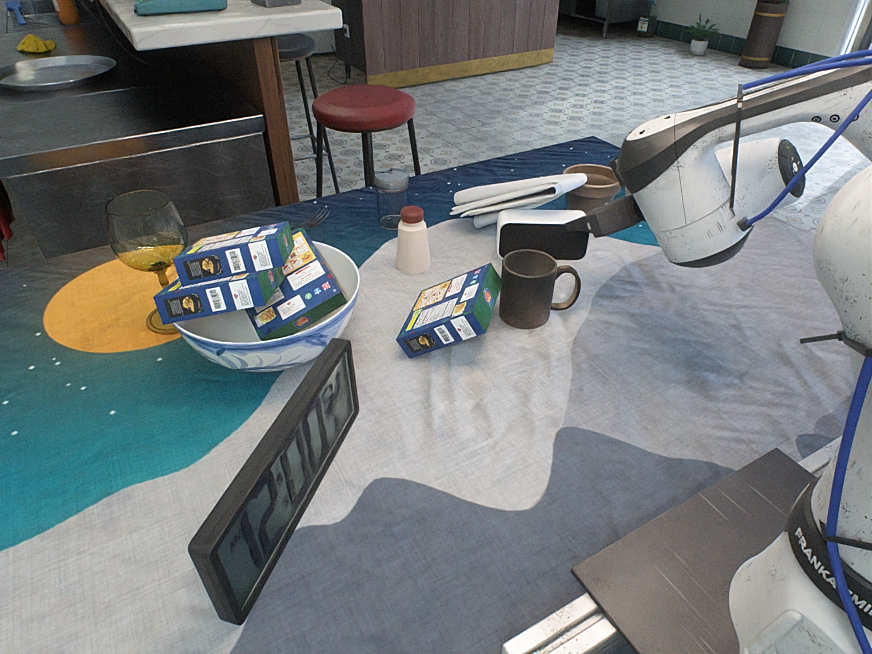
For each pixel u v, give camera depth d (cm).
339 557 59.9
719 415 75.6
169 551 60.5
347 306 76.8
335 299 82.9
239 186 138.6
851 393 78.7
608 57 543.5
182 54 178.5
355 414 74.8
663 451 70.9
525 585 57.5
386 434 73.2
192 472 68.6
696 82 476.1
